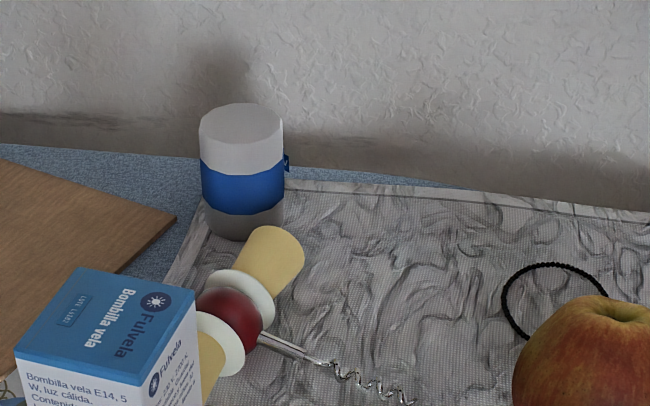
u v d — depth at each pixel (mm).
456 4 581
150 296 325
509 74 601
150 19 617
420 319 475
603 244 519
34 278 497
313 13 598
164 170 581
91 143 676
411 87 616
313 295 489
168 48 627
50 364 305
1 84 661
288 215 542
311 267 507
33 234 526
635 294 487
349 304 484
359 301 485
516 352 456
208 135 495
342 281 498
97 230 529
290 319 475
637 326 374
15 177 570
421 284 495
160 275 504
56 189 560
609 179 630
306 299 487
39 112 669
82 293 327
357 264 508
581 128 613
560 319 386
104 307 321
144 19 618
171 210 549
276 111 640
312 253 516
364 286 494
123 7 616
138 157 592
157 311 319
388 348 459
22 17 630
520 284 494
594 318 377
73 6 620
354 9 593
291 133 647
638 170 623
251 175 498
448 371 446
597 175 630
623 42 578
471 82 608
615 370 368
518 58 594
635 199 635
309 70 620
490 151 632
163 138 665
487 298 486
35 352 305
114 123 664
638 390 366
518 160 633
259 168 499
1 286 492
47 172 580
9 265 505
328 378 444
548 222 535
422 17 589
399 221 537
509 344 460
